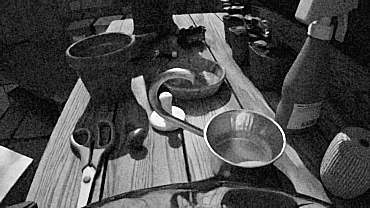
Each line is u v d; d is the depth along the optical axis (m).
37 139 1.520
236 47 0.510
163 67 0.470
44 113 1.516
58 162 0.297
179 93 0.402
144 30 0.671
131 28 0.798
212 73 0.479
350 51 0.387
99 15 2.718
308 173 0.267
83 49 0.419
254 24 0.581
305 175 0.265
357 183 0.200
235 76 0.480
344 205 0.220
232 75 0.484
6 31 2.584
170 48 0.619
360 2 0.328
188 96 0.404
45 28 2.688
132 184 0.269
